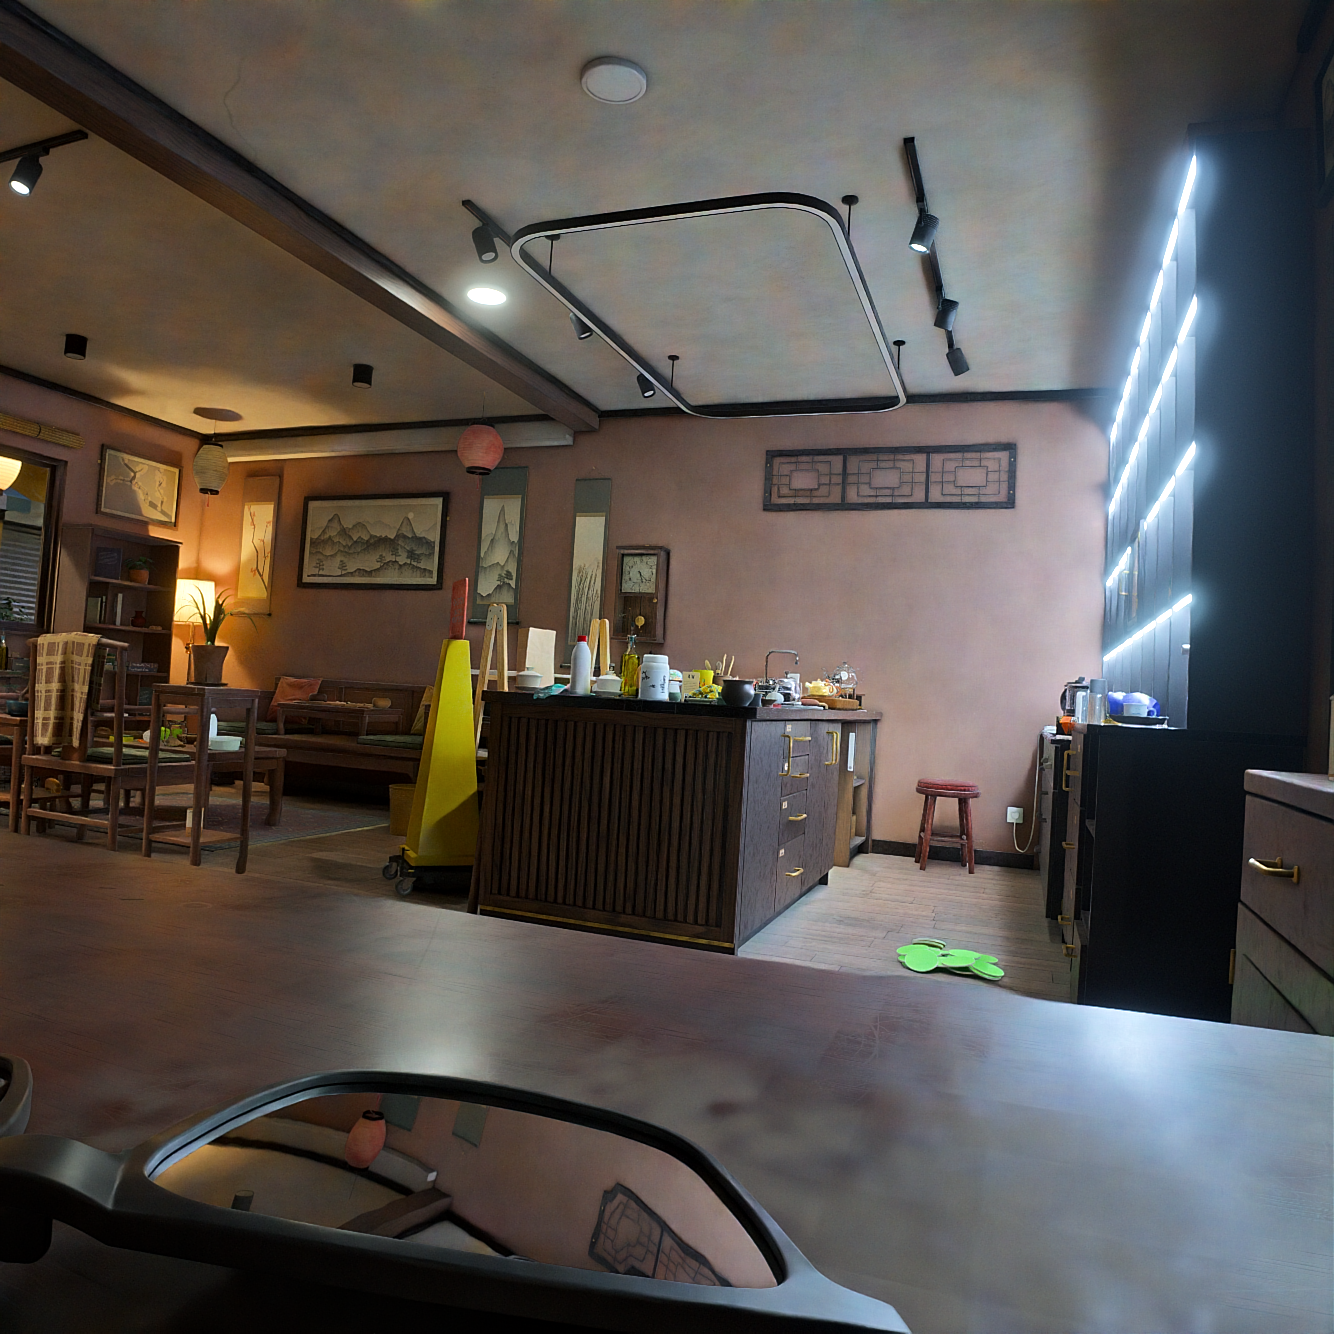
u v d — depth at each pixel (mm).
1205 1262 94
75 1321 74
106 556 6804
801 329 4865
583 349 5348
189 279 4611
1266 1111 133
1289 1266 93
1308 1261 94
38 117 3213
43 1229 72
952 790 5153
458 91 3020
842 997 182
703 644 6181
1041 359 5033
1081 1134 124
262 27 2727
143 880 240
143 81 3002
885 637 5779
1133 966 2504
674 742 3156
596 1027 157
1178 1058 155
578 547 6517
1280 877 1018
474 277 4461
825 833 4384
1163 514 3215
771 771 3386
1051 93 2829
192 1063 130
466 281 4511
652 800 3172
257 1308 78
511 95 3030
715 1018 165
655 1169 100
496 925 221
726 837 3076
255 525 7535
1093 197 3399
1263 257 2484
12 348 5731
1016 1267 92
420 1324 78
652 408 6369
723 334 5002
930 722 5657
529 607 6639
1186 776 2488
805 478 6008
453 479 6919
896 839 5686
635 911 3170
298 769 7261
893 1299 87
